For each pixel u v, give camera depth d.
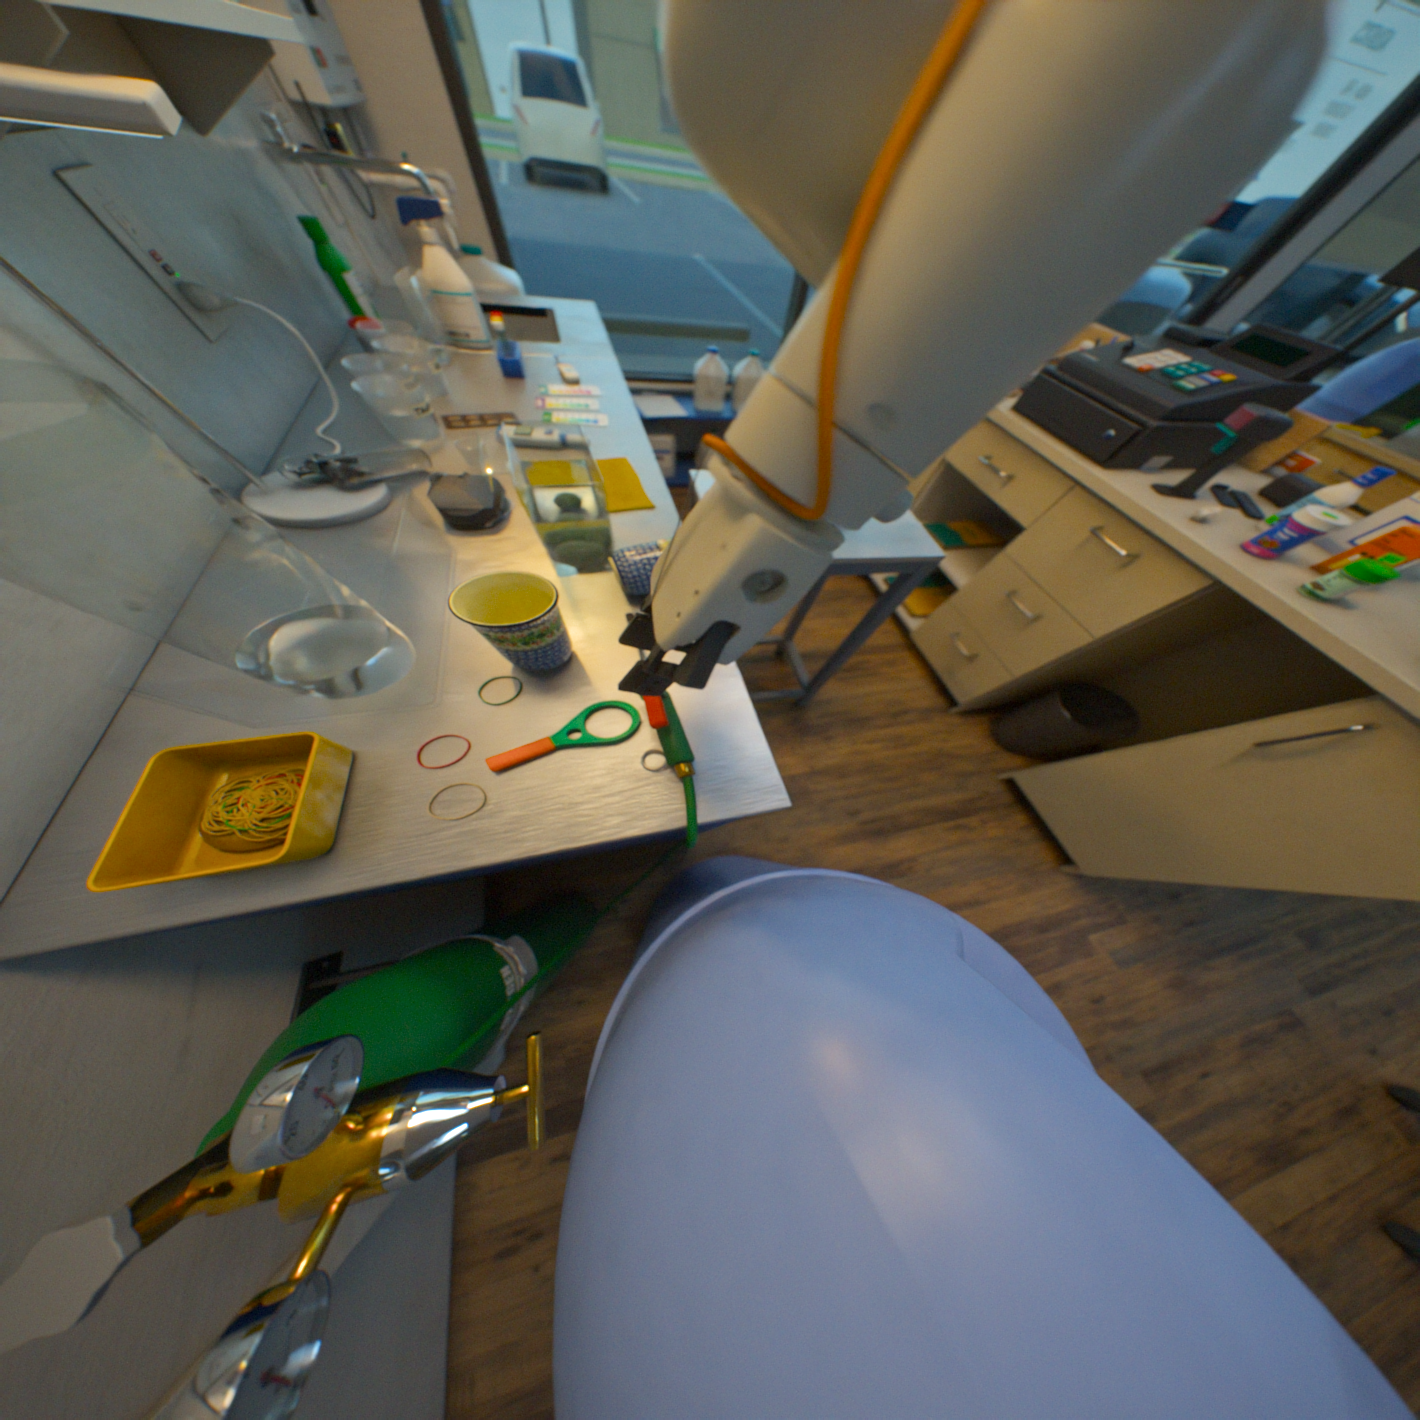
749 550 0.154
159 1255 0.314
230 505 0.507
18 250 0.357
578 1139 0.253
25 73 0.246
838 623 1.737
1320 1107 0.958
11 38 0.283
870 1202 0.159
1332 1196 0.872
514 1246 0.719
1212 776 0.825
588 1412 0.160
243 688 0.381
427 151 1.196
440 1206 0.703
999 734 1.436
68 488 0.355
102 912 0.276
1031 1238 0.148
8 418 0.328
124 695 0.362
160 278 0.477
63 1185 0.277
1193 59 0.069
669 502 0.638
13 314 0.345
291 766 0.335
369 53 1.042
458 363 0.852
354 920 0.564
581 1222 0.206
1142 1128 0.182
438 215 0.724
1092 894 1.189
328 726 0.368
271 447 0.594
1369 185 1.710
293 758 0.344
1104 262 0.092
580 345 0.989
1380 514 0.726
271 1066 0.309
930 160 0.088
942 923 0.298
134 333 0.439
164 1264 0.315
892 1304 0.140
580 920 0.872
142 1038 0.331
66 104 0.245
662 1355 0.152
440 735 0.375
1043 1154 0.168
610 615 0.485
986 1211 0.154
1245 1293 0.146
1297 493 0.852
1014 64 0.077
